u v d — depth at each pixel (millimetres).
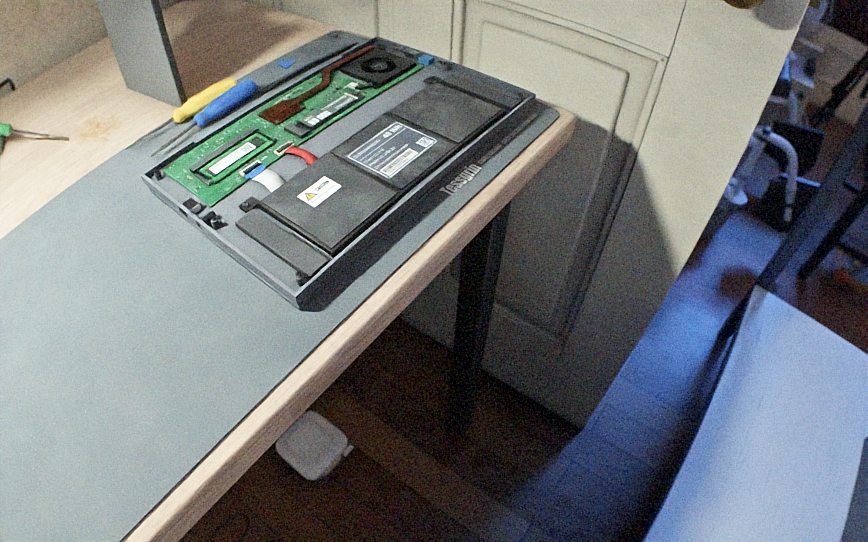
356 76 513
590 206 704
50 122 496
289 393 300
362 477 1013
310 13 768
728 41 432
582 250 768
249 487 981
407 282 360
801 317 1024
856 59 1894
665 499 776
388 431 1083
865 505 680
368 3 687
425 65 537
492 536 942
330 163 412
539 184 727
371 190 392
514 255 862
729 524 736
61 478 246
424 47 677
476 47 643
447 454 1054
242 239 364
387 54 542
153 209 396
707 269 1413
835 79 2047
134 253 364
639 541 752
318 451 926
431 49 673
